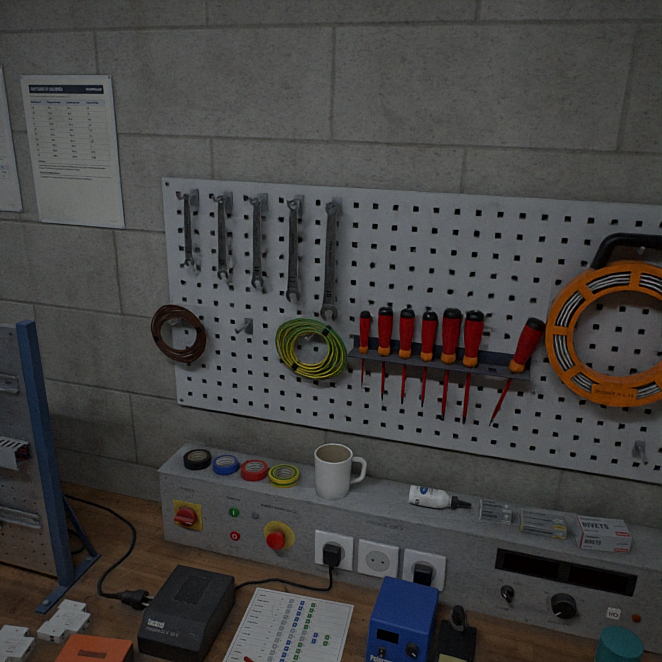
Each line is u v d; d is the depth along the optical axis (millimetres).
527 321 1087
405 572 1222
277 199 1179
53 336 1470
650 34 933
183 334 1343
